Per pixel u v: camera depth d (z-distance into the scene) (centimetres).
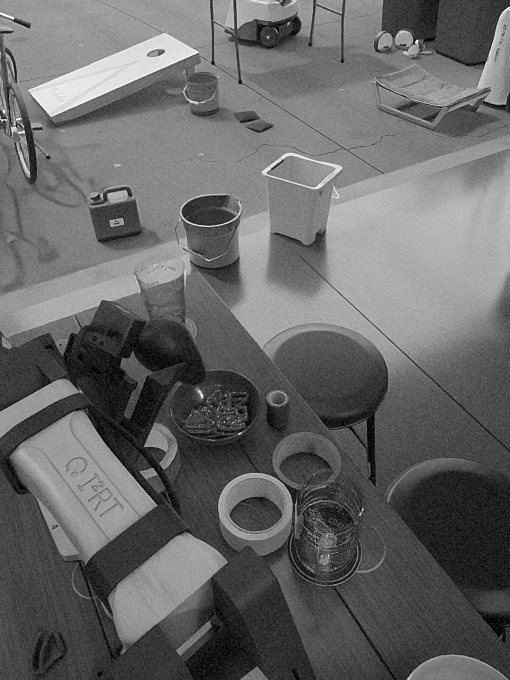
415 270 271.7
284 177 293.3
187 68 427.3
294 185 268.3
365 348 142.3
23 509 80.3
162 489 81.4
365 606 69.7
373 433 155.9
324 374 136.1
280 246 288.6
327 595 70.8
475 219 303.6
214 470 84.4
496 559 102.2
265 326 244.6
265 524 77.9
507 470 190.1
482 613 96.5
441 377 221.2
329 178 270.4
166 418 91.7
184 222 260.6
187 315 110.2
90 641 67.4
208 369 99.5
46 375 39.2
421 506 110.1
